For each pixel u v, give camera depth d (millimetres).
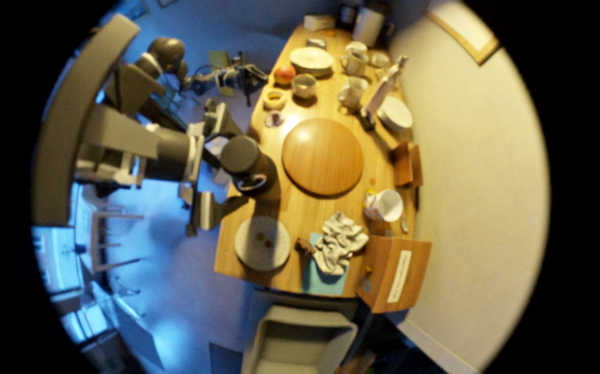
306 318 375
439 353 103
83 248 464
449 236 242
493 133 106
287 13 685
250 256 367
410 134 445
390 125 413
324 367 348
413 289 250
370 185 413
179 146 112
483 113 121
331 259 347
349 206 404
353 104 429
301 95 421
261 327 333
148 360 856
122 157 79
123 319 988
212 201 151
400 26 331
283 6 609
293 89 414
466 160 205
